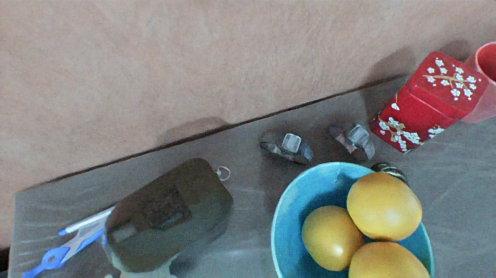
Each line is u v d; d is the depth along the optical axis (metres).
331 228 0.267
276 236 0.268
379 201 0.241
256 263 0.320
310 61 0.349
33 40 0.196
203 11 0.226
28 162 0.316
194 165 0.238
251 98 0.375
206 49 0.265
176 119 0.352
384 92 0.459
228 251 0.325
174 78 0.284
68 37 0.203
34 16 0.183
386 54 0.407
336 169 0.308
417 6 0.330
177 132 0.381
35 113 0.256
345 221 0.272
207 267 0.315
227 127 0.423
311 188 0.312
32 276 0.296
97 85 0.253
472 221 0.360
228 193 0.229
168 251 0.201
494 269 0.333
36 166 0.328
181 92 0.308
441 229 0.352
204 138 0.396
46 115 0.263
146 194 0.216
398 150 0.405
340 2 0.276
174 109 0.331
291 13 0.264
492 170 0.399
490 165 0.403
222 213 0.220
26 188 0.363
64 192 0.347
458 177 0.390
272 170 0.378
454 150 0.411
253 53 0.295
